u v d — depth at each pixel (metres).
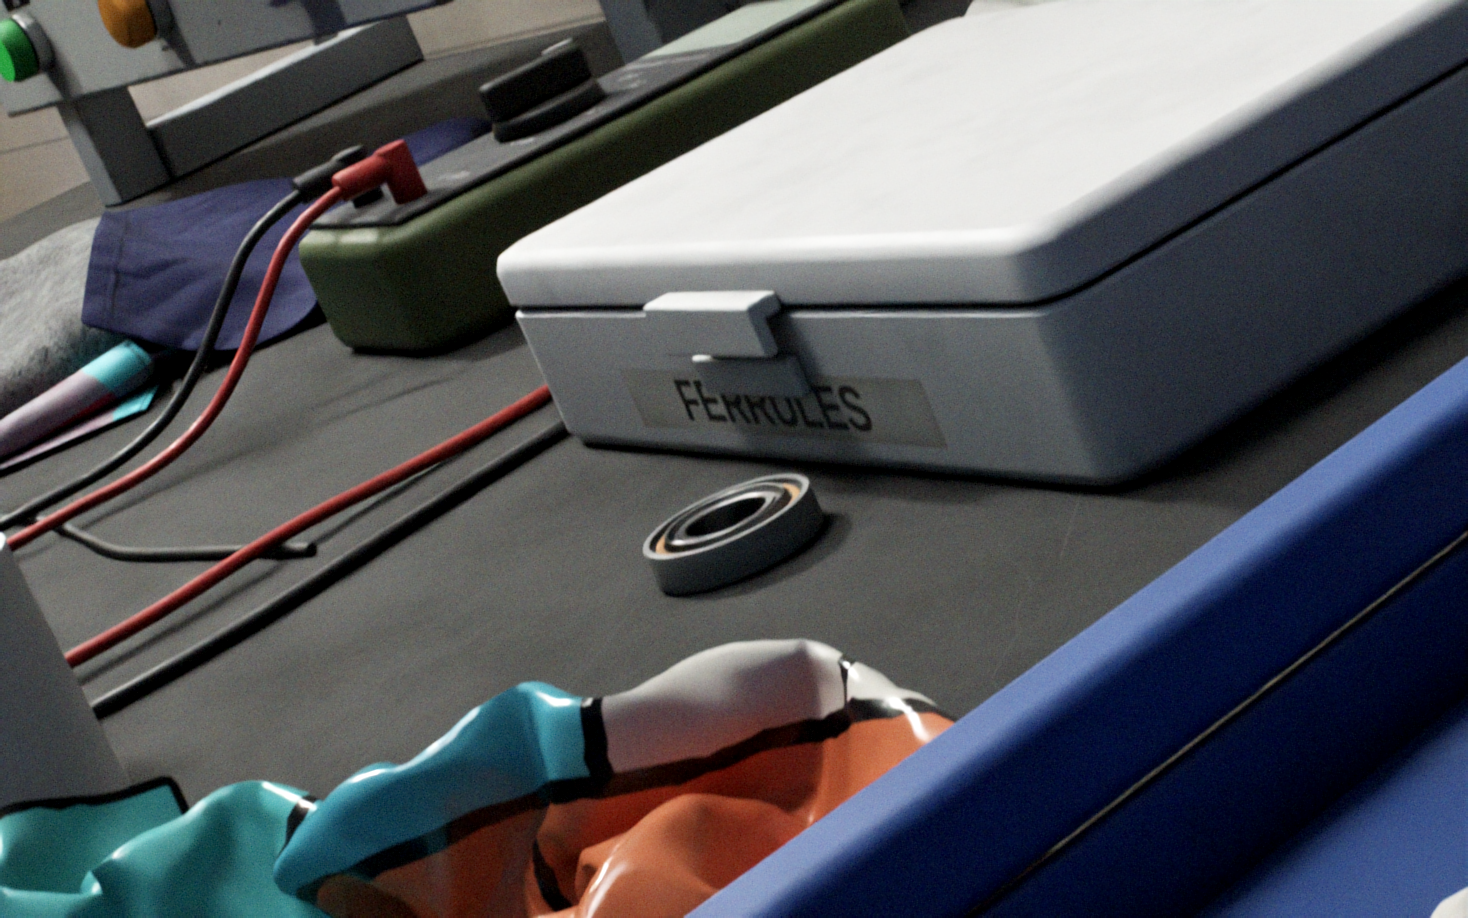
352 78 1.521
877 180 0.514
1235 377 0.451
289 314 0.905
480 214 0.762
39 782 0.486
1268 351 0.454
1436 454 0.303
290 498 0.677
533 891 0.367
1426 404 0.310
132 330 0.883
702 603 0.479
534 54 1.356
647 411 0.571
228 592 0.616
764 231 0.512
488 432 0.654
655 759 0.357
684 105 0.791
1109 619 0.288
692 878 0.320
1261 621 0.289
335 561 0.589
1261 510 0.300
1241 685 0.287
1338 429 0.434
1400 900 0.266
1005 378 0.455
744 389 0.525
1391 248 0.465
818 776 0.361
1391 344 0.461
